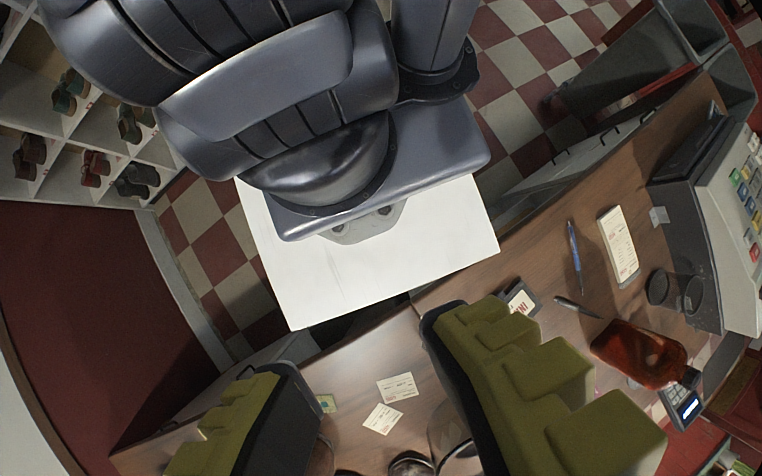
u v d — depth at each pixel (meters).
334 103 0.094
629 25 0.897
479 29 1.267
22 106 0.402
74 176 0.857
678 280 0.354
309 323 0.384
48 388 0.436
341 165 0.119
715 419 1.050
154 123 0.885
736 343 1.190
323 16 0.054
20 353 0.398
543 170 1.037
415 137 0.187
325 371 0.428
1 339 0.349
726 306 0.268
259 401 0.052
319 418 0.066
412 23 0.122
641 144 0.383
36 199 0.620
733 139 0.248
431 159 0.187
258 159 0.106
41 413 0.369
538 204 0.880
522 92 1.271
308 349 1.141
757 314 0.198
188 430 0.451
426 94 0.179
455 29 0.122
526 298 0.392
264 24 0.051
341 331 1.240
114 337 0.790
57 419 0.410
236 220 1.370
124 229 1.124
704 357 1.231
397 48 0.156
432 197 0.370
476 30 1.268
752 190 0.220
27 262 0.538
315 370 0.428
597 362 0.403
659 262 0.389
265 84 0.067
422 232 0.372
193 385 1.036
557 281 0.404
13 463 0.215
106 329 0.772
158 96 0.056
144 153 1.021
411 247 0.373
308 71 0.069
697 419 1.053
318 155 0.117
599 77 0.837
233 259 1.377
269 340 1.383
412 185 0.190
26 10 0.203
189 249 1.391
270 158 0.120
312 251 0.380
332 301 0.381
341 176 0.125
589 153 0.713
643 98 0.836
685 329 0.387
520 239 0.405
